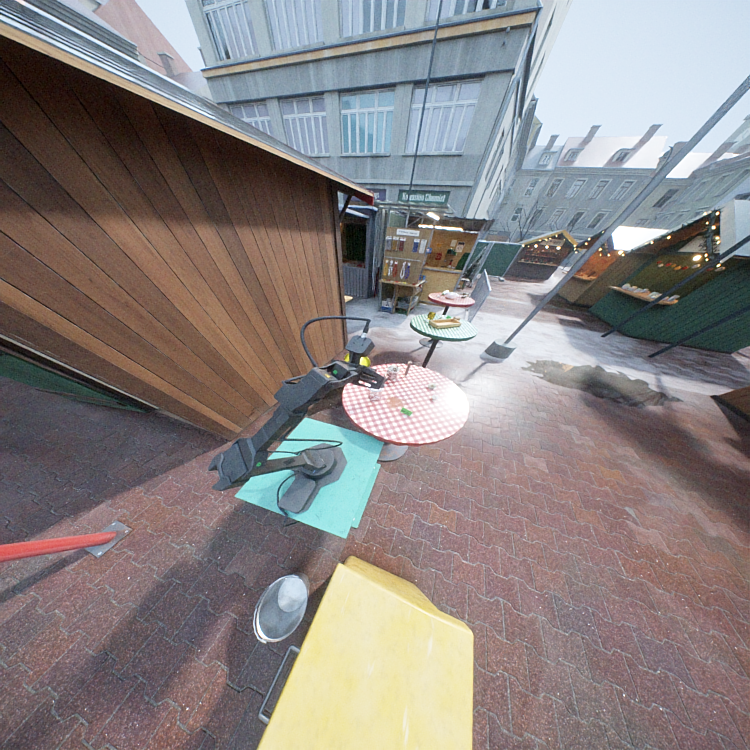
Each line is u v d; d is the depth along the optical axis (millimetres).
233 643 872
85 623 884
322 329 2255
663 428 2208
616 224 1798
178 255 887
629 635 980
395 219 3478
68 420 1699
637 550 1267
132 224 735
